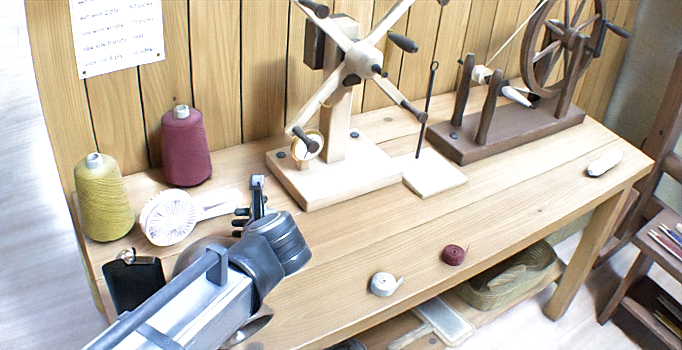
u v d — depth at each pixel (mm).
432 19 1324
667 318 1575
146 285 753
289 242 640
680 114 1634
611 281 1927
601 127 1461
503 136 1271
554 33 1284
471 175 1192
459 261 947
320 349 824
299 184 1054
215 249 523
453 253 954
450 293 1578
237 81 1115
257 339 787
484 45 1498
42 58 829
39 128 2463
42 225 1898
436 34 1364
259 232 630
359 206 1070
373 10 1208
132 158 1070
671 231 1517
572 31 1249
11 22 3789
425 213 1069
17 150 2289
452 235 1022
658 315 1587
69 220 1943
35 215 1938
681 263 1411
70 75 884
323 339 810
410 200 1099
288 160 1117
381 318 875
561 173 1235
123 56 929
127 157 1061
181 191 908
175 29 962
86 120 956
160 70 994
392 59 1330
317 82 1240
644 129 2096
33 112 2588
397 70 1362
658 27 1872
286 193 1083
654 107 2016
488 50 1522
